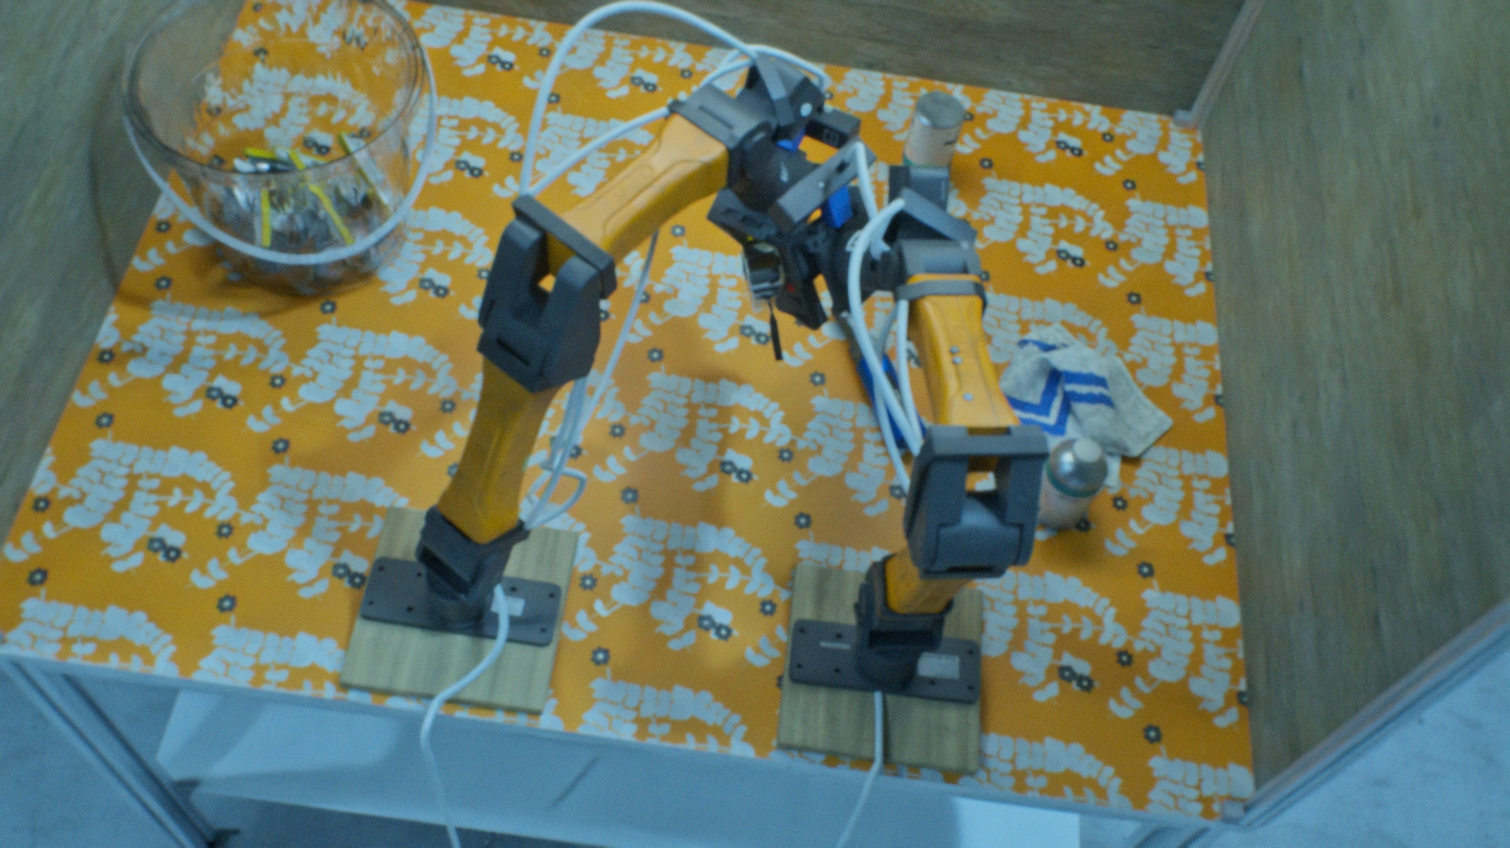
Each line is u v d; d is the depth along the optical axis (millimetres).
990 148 1894
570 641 1464
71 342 1542
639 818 1964
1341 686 1290
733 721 1435
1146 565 1578
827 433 1630
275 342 1622
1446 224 1219
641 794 1982
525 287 1185
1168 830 1530
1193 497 1632
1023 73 1921
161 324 1620
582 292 1136
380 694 1414
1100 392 1631
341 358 1619
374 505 1524
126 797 1840
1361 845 2291
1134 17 1822
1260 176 1691
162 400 1567
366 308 1659
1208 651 1529
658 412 1622
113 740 1678
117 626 1425
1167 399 1702
